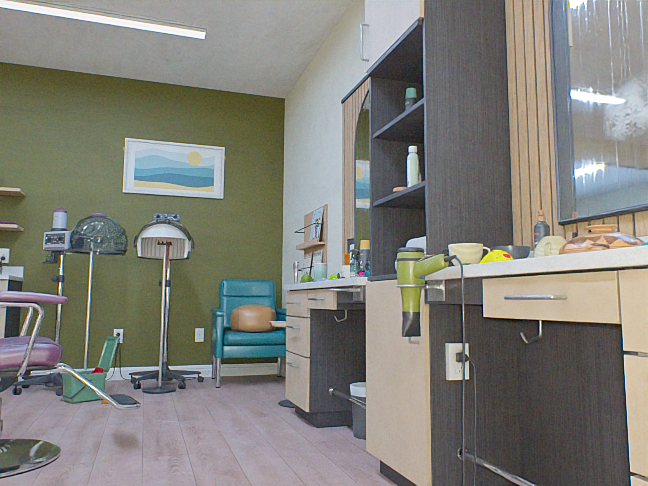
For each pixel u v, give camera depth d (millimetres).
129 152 4871
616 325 1477
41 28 4048
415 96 2282
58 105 4731
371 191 2285
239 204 5152
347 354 3023
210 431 2840
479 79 1936
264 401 3696
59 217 4638
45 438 2675
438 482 1718
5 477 2084
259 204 5214
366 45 2350
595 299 1073
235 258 5084
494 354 1834
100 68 4741
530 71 1850
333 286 2529
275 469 2206
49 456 2285
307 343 2958
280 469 2207
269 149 5306
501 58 1978
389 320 2015
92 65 4681
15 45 4321
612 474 1469
